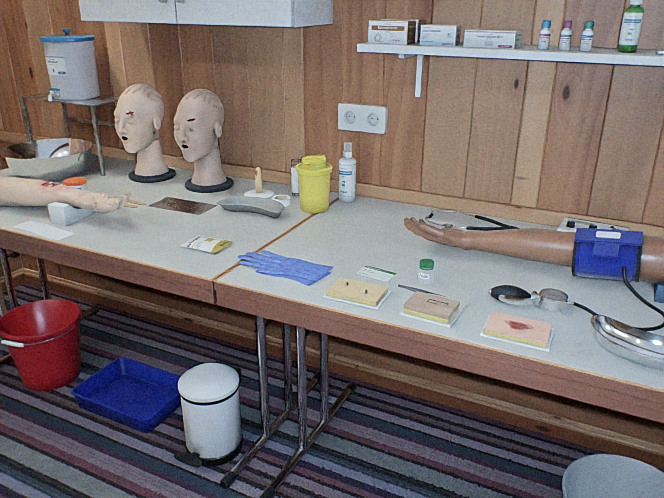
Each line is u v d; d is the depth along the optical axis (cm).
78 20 232.7
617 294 137.2
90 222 179.0
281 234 170.6
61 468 188.5
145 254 157.4
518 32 152.3
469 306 131.8
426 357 124.2
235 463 190.6
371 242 165.2
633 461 149.1
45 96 230.6
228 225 177.0
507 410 206.0
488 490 180.5
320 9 178.2
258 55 202.8
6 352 248.7
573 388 112.0
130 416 201.0
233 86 211.6
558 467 189.3
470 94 175.9
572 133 167.2
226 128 219.2
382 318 126.9
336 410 210.8
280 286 140.6
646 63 136.3
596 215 172.0
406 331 123.8
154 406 216.5
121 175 224.5
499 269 149.4
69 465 189.6
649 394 105.6
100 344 254.5
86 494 178.8
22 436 201.9
